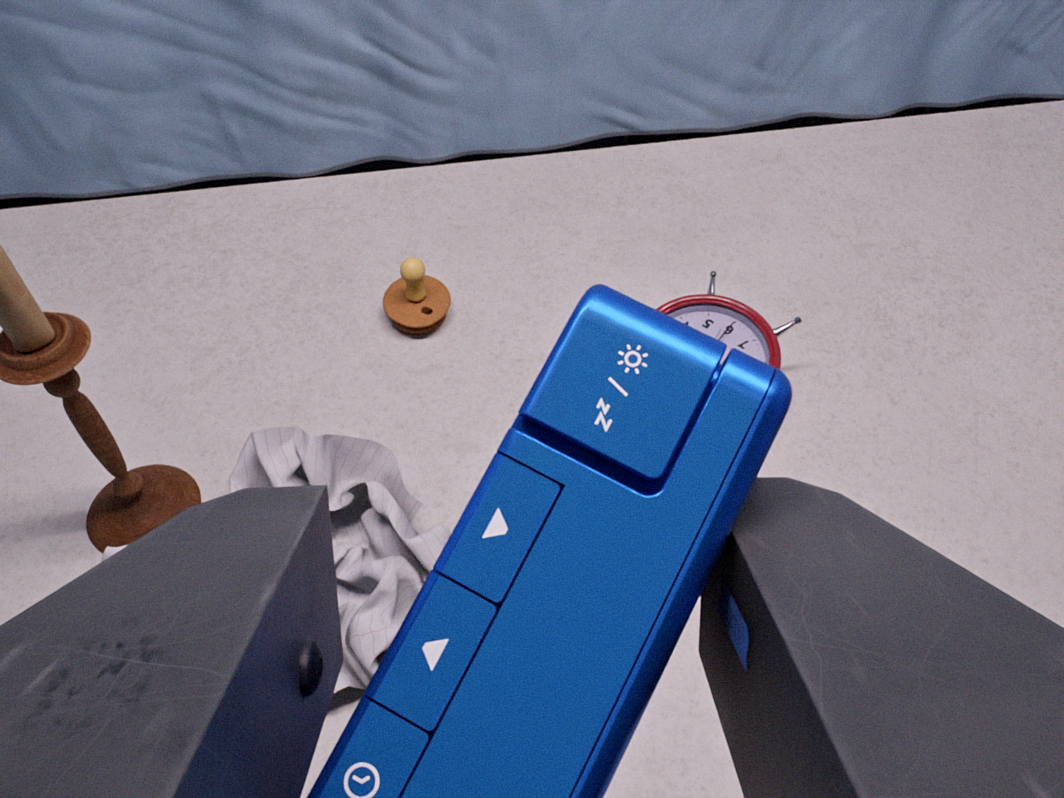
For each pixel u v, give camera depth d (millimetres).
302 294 594
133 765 65
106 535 473
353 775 88
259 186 662
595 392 97
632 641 91
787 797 78
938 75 715
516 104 658
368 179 669
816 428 532
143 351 561
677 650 446
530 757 88
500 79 642
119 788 63
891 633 79
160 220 637
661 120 699
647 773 409
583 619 91
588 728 89
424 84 631
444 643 91
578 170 679
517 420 99
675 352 98
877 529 98
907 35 672
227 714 73
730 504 94
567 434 96
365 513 477
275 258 615
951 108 1168
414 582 445
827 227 644
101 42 568
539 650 91
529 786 88
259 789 81
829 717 69
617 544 93
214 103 618
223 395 541
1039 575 475
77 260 611
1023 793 61
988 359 568
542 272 611
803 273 614
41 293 591
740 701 95
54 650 79
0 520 486
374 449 476
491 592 92
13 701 72
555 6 605
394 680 90
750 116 709
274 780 86
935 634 79
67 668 76
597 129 697
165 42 580
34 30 554
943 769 63
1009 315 592
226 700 73
